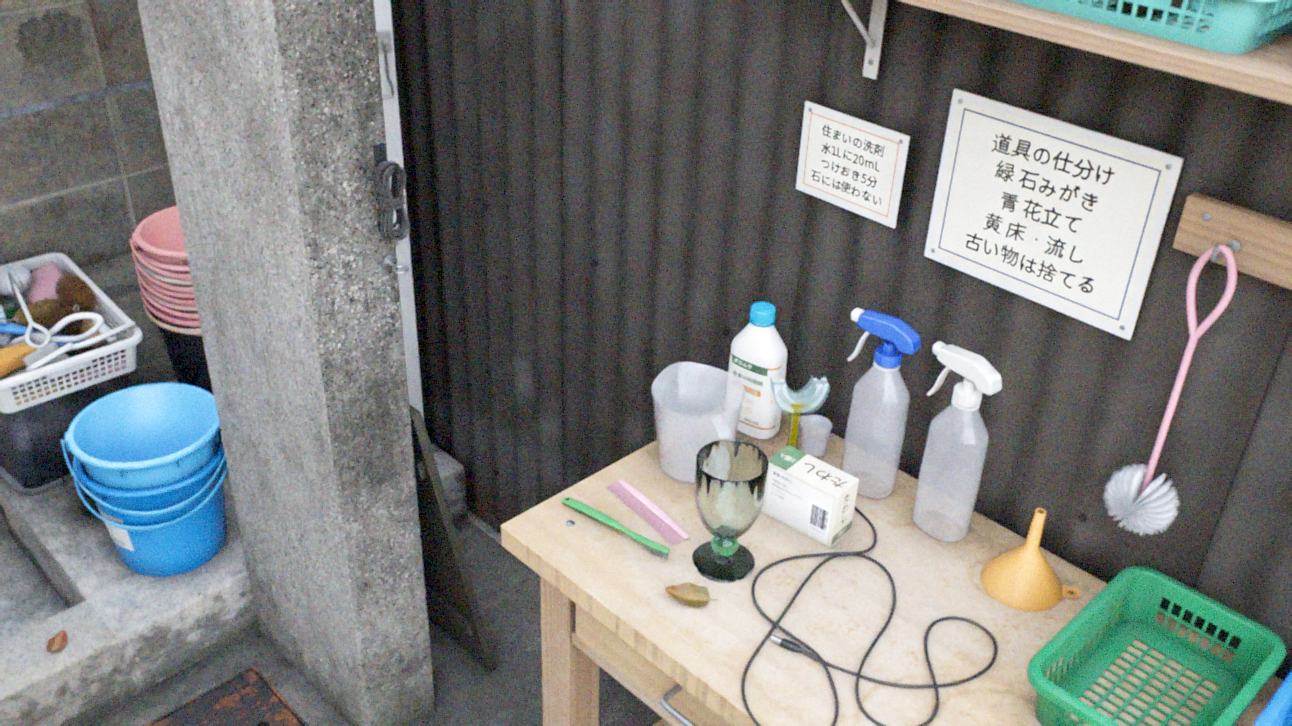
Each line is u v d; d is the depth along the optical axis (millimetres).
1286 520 1310
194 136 1759
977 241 1453
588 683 1696
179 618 2254
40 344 2409
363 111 1598
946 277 1529
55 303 2509
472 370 2471
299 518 2012
